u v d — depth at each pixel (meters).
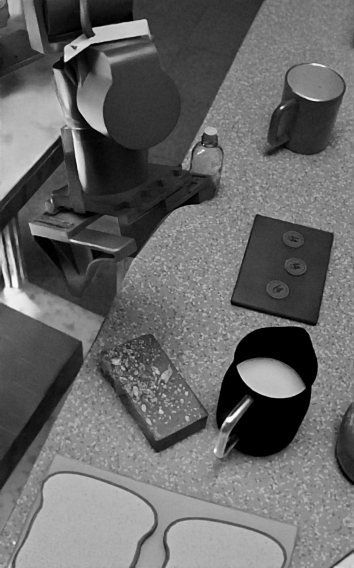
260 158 0.990
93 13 0.518
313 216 0.927
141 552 0.608
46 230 0.577
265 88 1.096
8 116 0.942
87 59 0.501
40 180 0.927
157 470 0.680
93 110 0.488
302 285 0.840
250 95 1.081
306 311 0.815
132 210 0.552
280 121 0.995
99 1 0.514
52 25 0.508
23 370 1.470
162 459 0.688
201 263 0.858
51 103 0.967
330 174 0.982
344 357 0.788
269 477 0.685
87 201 0.568
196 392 0.742
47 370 1.476
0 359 1.481
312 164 0.992
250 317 0.813
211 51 2.715
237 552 0.604
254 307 0.814
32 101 0.966
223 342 0.787
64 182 2.188
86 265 0.598
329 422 0.732
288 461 0.698
